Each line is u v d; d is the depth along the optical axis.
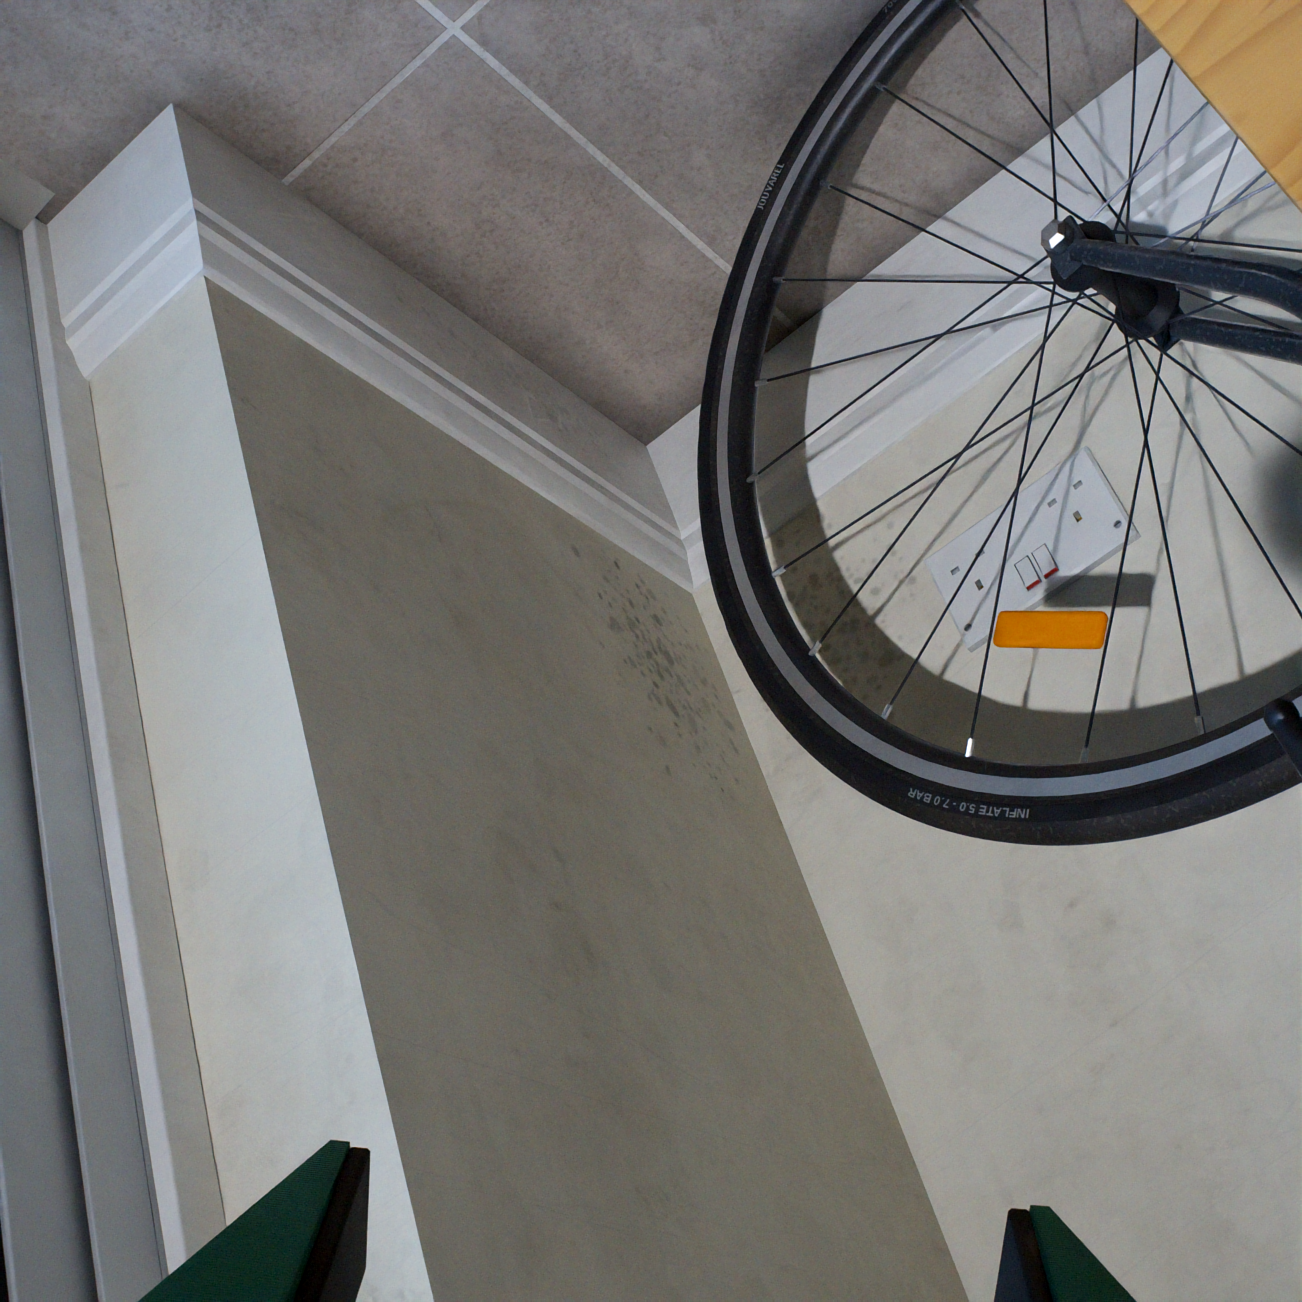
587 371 1.559
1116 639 1.333
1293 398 1.314
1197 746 1.002
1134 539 1.349
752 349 1.359
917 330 1.512
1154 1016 1.222
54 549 1.117
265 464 1.117
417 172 1.361
